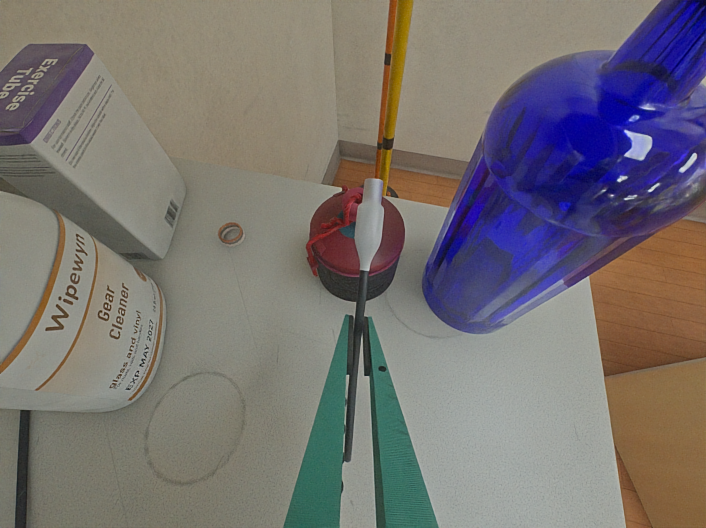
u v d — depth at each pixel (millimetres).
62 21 292
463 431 209
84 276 166
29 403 151
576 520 186
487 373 227
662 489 811
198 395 219
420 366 229
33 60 185
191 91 473
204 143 528
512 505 189
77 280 161
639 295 1186
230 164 618
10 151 161
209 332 241
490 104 1144
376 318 247
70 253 160
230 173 323
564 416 214
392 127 644
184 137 479
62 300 150
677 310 1158
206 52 487
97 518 185
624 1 823
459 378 225
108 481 194
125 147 225
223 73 539
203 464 199
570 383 224
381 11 972
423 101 1195
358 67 1141
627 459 907
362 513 187
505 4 886
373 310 250
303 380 224
